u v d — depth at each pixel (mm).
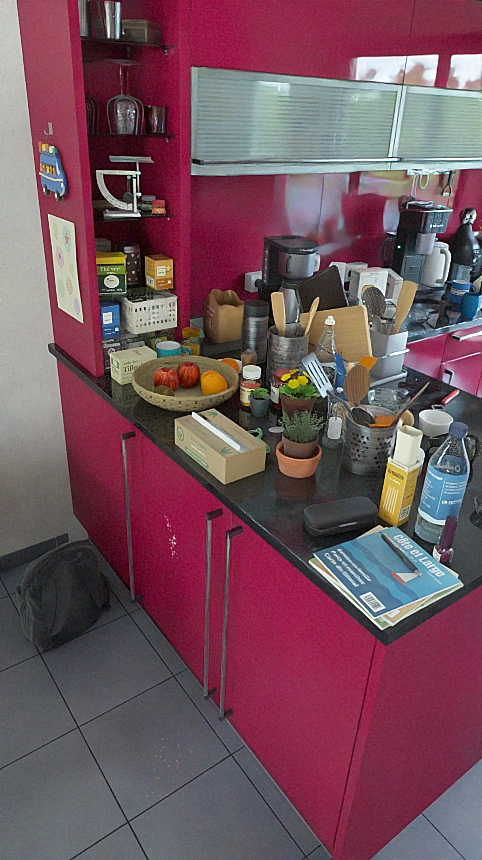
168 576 1820
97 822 1594
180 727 1846
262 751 1589
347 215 2728
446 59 2219
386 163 2258
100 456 2051
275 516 1296
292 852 1550
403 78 2140
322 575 1139
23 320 2058
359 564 1144
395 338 1923
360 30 1951
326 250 2740
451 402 1850
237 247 2446
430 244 2740
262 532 1265
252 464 1425
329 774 1337
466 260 2993
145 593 2026
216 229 2354
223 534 1464
